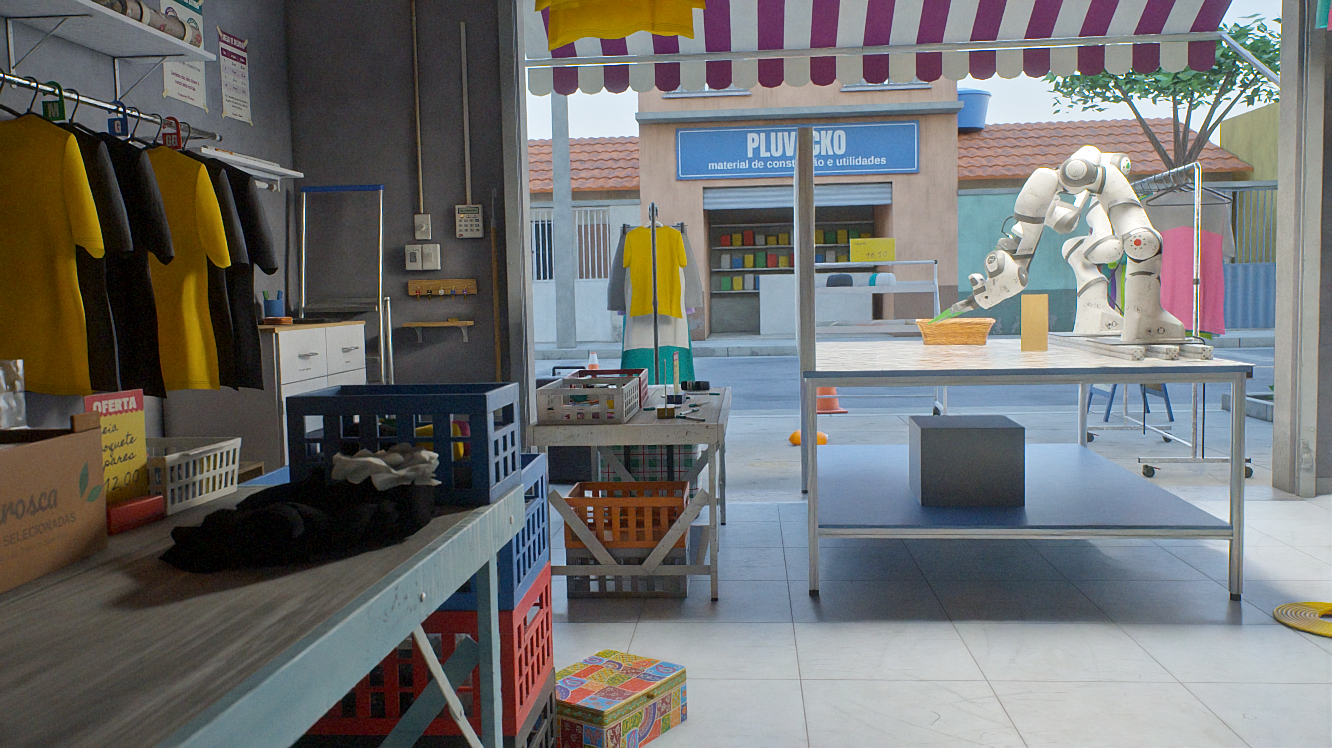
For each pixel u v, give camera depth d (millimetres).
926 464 3552
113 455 1438
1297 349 4725
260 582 1152
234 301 3462
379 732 1834
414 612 1194
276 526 1210
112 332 2754
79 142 2723
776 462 5913
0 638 981
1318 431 4744
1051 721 2356
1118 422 7266
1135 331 3631
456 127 4932
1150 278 3622
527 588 1919
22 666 904
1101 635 2919
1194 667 2666
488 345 4995
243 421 3842
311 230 5018
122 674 878
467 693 1863
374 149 4968
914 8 5888
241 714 812
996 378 3234
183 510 1555
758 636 2971
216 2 4312
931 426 3583
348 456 1441
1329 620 3009
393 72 4935
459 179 4948
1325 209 4674
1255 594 3268
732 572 3647
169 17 3469
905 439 6685
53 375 2640
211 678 863
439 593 1282
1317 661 2692
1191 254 5318
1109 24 5969
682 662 2777
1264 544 3876
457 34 4900
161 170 3176
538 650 2006
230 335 3336
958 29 6022
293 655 910
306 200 4911
